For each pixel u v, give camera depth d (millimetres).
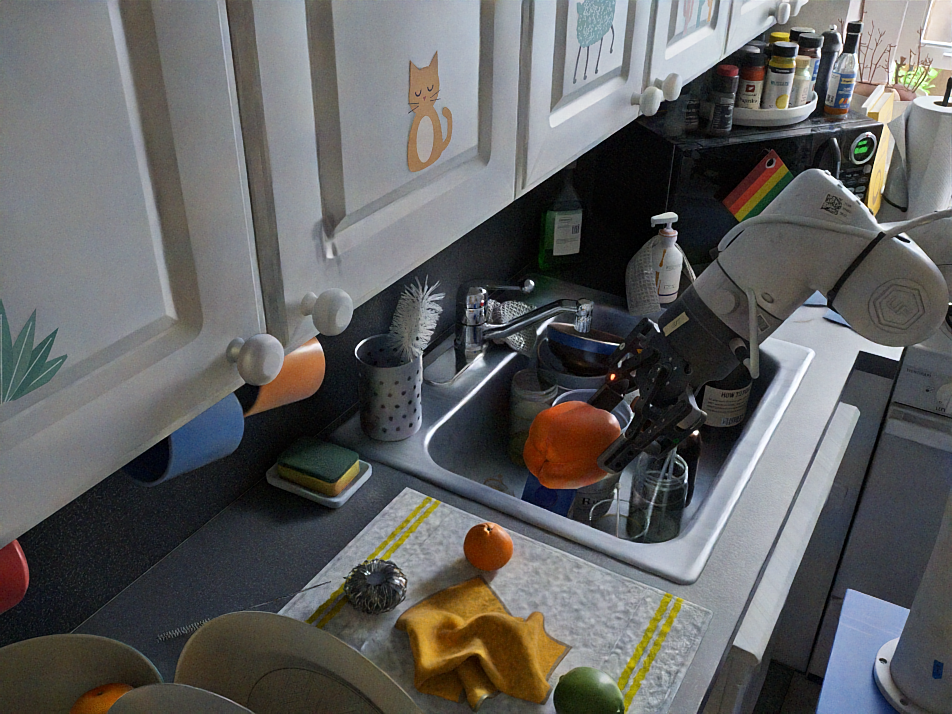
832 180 690
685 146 1649
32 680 901
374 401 1277
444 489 1228
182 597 1059
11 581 640
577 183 1915
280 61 593
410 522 1166
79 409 530
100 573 1027
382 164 725
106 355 541
